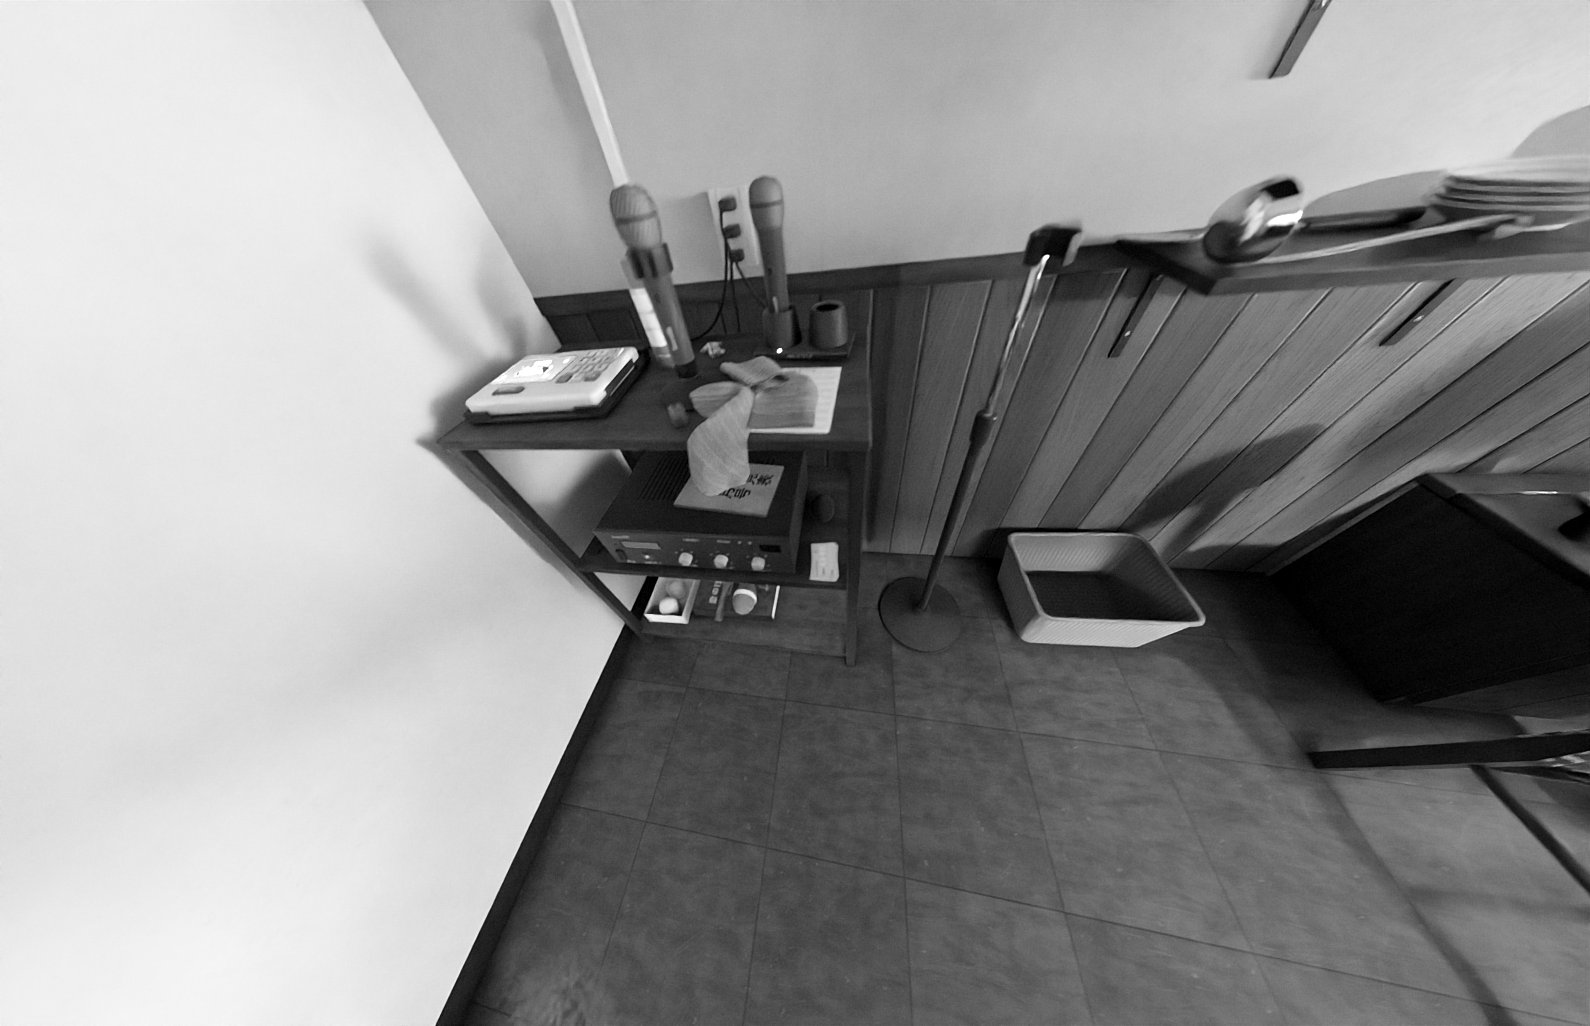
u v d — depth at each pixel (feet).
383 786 1.851
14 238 1.012
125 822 1.189
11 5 1.002
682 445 1.645
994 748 2.896
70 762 1.102
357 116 1.695
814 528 2.756
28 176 1.027
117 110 1.148
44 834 1.069
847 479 3.092
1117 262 1.984
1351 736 2.694
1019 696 3.125
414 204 1.921
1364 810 2.429
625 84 1.780
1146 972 2.092
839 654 3.288
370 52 1.735
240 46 1.372
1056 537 3.477
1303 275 1.337
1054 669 3.239
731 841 2.695
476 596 2.289
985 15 1.483
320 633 1.617
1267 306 2.046
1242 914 2.193
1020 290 2.166
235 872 1.406
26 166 1.025
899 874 2.477
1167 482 3.003
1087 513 3.390
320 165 1.583
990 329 2.348
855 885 2.466
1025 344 2.383
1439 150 1.562
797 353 2.007
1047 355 2.413
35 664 1.051
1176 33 1.448
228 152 1.352
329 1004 1.674
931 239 2.049
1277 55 1.450
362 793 1.771
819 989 2.185
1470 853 2.252
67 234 1.080
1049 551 3.613
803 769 2.948
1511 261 1.232
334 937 1.685
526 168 2.086
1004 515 3.571
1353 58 1.430
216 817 1.361
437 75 1.856
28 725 1.044
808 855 2.595
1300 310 2.037
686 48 1.666
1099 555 3.576
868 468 3.378
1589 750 1.737
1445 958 2.010
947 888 2.407
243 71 1.380
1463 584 2.442
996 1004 2.077
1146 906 2.257
